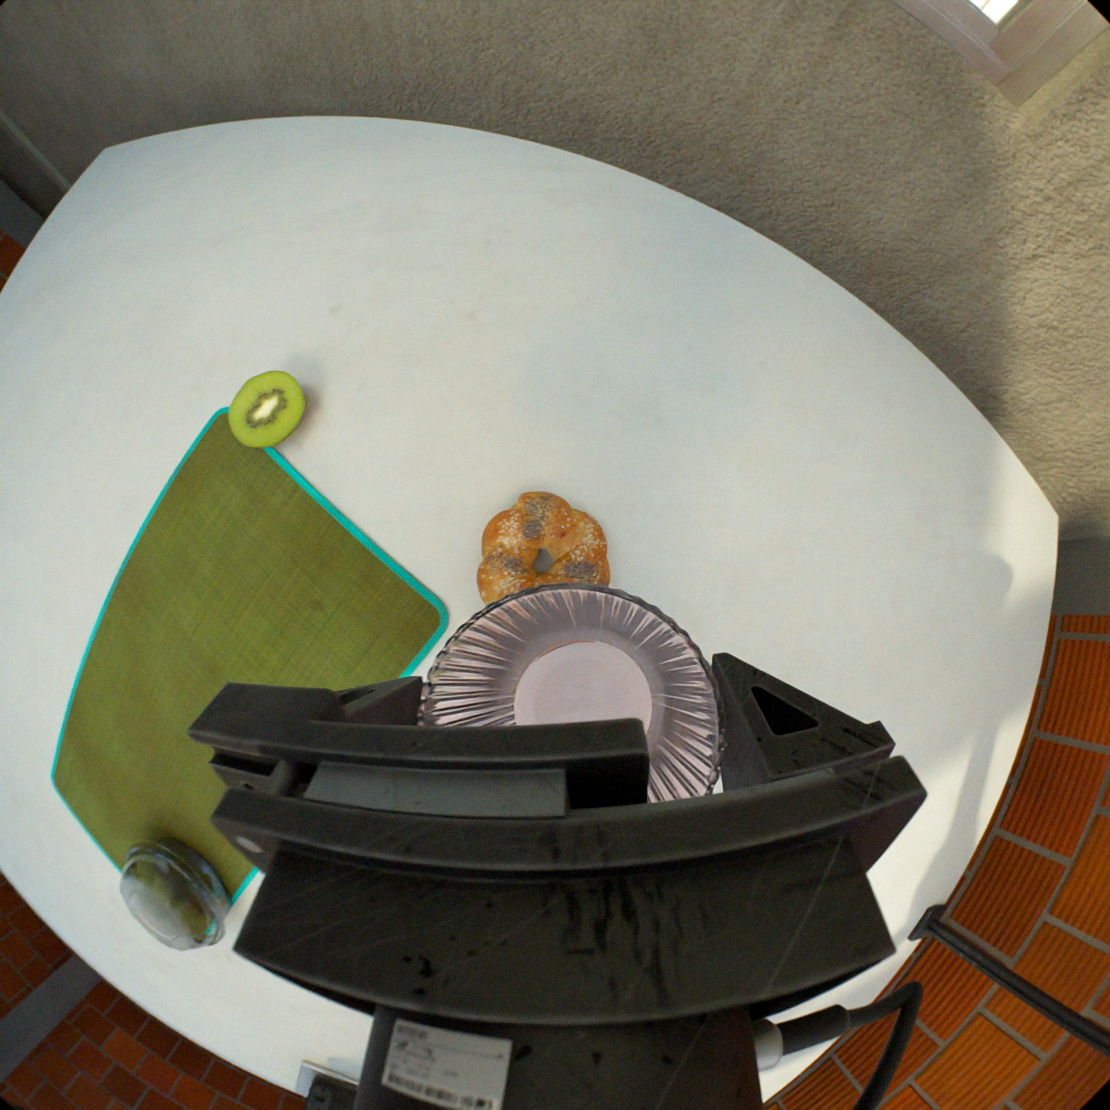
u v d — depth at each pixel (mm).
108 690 249
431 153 312
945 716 328
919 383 349
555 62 265
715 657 110
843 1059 312
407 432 294
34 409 251
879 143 205
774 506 317
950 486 344
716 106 262
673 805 53
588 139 368
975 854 417
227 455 276
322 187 300
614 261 319
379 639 280
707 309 324
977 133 120
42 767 227
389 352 296
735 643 307
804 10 113
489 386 302
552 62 266
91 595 256
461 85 318
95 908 214
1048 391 292
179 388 277
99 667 249
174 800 249
